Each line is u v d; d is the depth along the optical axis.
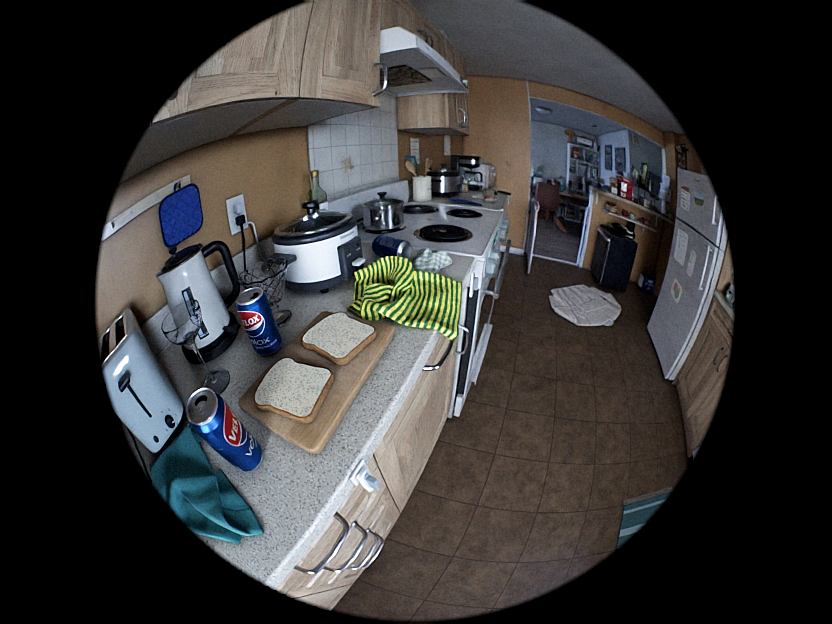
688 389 0.821
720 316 0.551
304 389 0.338
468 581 0.469
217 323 0.423
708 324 0.708
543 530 0.645
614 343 1.671
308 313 0.554
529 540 0.617
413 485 0.840
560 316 2.040
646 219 2.011
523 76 1.799
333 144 0.913
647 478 0.604
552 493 0.822
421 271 0.624
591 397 1.284
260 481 0.223
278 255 0.554
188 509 0.115
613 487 0.696
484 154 2.721
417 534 0.742
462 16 0.694
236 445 0.206
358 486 0.368
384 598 0.386
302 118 0.592
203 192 0.471
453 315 0.555
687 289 0.991
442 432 1.231
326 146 0.881
